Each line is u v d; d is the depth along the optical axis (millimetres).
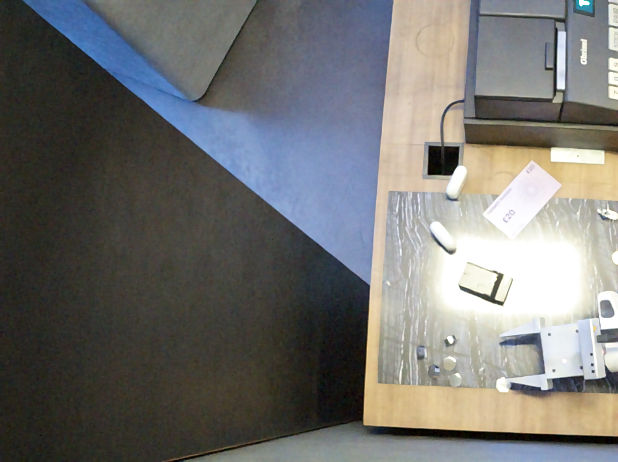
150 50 1858
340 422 1558
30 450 464
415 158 1311
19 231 441
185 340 742
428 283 1293
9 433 439
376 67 2270
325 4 2287
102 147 543
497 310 1290
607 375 1282
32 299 463
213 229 803
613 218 1290
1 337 428
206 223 781
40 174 460
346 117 2259
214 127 2259
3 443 432
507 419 1279
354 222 2235
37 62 438
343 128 2256
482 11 1119
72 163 501
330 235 2233
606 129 1207
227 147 2254
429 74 1322
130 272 611
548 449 1181
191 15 1949
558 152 1308
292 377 1170
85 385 541
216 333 831
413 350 1285
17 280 443
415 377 1282
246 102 2264
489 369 1283
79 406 532
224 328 856
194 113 2263
